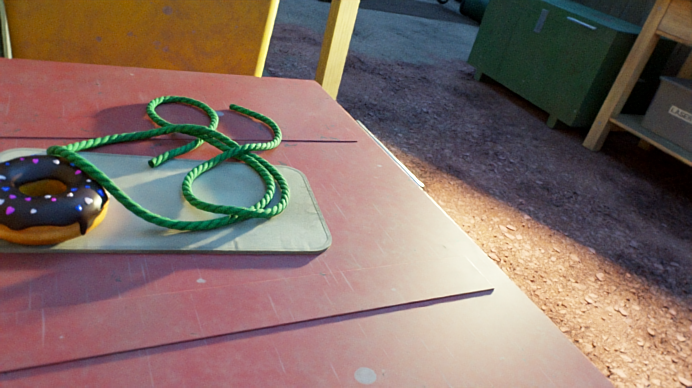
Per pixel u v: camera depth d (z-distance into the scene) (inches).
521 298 19.72
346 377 14.57
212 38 37.33
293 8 164.29
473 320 17.96
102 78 27.50
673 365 58.11
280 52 122.02
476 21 228.11
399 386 14.75
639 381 54.55
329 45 70.77
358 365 15.05
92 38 34.05
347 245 19.95
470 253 21.54
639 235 84.28
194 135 23.54
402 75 129.81
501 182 89.05
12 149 19.80
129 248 16.70
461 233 22.74
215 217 19.20
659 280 73.58
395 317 17.15
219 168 22.24
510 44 131.11
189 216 18.88
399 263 19.76
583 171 102.80
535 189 90.15
